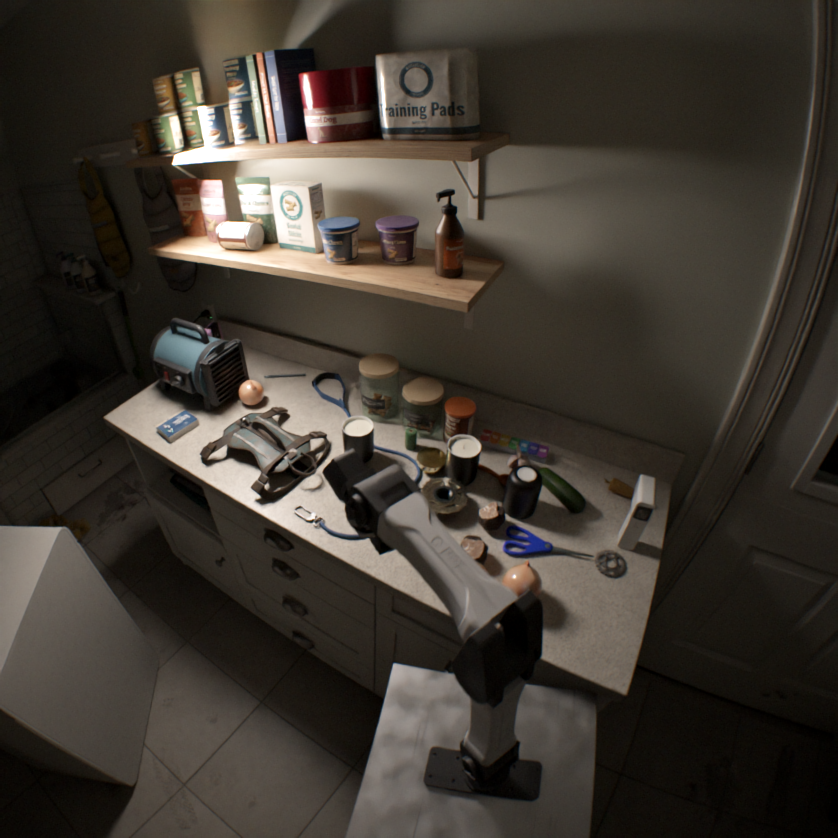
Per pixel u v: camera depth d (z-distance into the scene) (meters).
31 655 0.954
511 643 0.458
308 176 1.256
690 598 1.043
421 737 0.688
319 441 1.311
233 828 1.132
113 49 1.457
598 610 0.756
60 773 1.295
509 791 0.567
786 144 0.506
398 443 1.255
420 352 1.320
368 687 1.389
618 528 0.895
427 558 0.505
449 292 0.918
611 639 0.701
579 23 0.653
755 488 0.804
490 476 1.102
